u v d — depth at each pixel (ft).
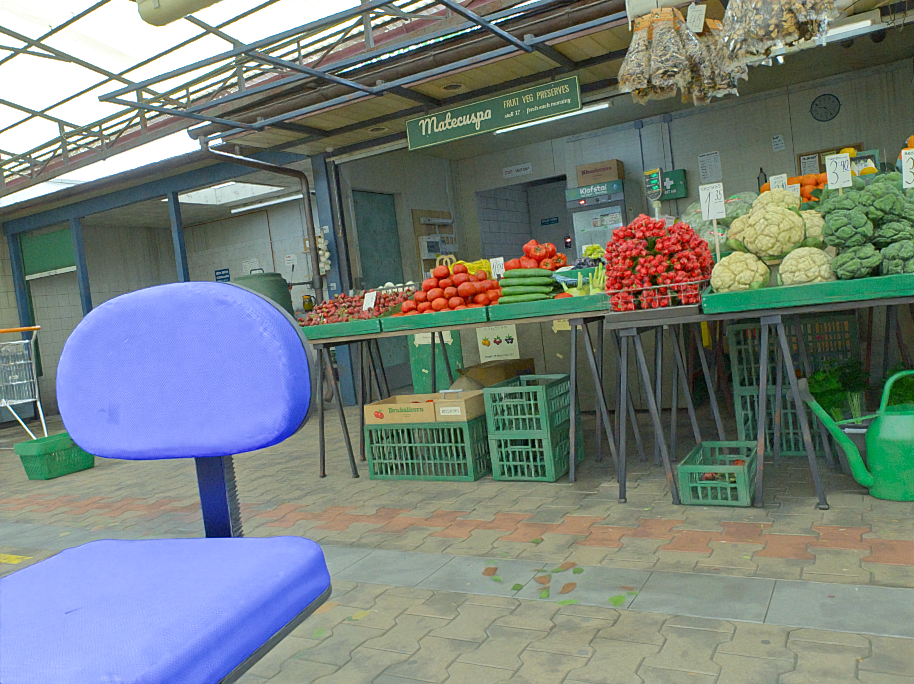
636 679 5.206
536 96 16.503
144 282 35.592
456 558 8.079
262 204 32.014
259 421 3.285
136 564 3.200
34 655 2.378
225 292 3.337
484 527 9.040
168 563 3.160
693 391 14.297
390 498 10.949
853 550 7.000
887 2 14.648
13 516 12.808
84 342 3.551
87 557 3.394
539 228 34.627
